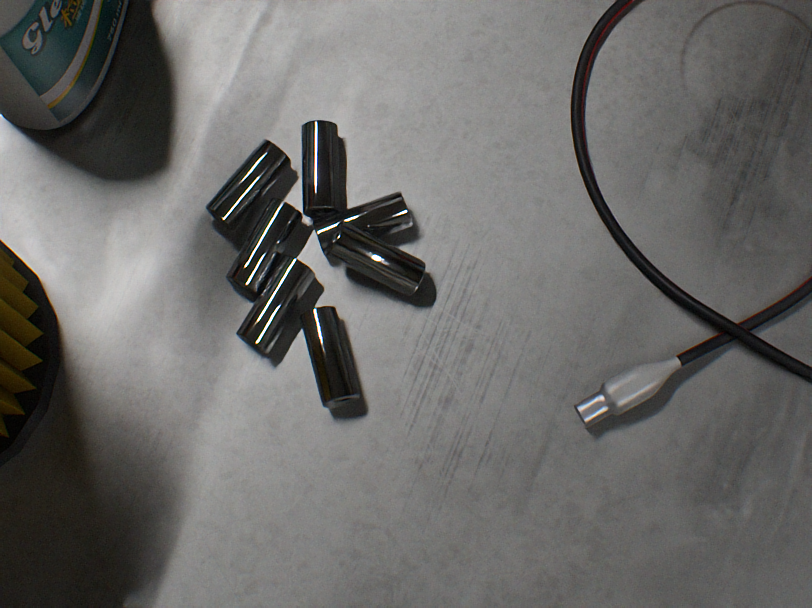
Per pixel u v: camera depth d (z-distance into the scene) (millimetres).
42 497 615
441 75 672
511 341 628
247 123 669
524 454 611
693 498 601
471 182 653
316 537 604
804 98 659
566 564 595
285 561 601
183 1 691
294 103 671
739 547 593
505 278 638
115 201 659
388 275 623
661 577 591
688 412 614
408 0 685
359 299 638
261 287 633
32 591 601
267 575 599
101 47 660
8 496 615
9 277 614
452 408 620
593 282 635
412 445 615
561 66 670
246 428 621
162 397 627
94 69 659
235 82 676
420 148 660
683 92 663
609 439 612
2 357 596
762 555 591
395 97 669
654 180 649
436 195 652
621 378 607
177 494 613
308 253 646
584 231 643
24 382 605
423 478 610
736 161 650
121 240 653
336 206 641
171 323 639
